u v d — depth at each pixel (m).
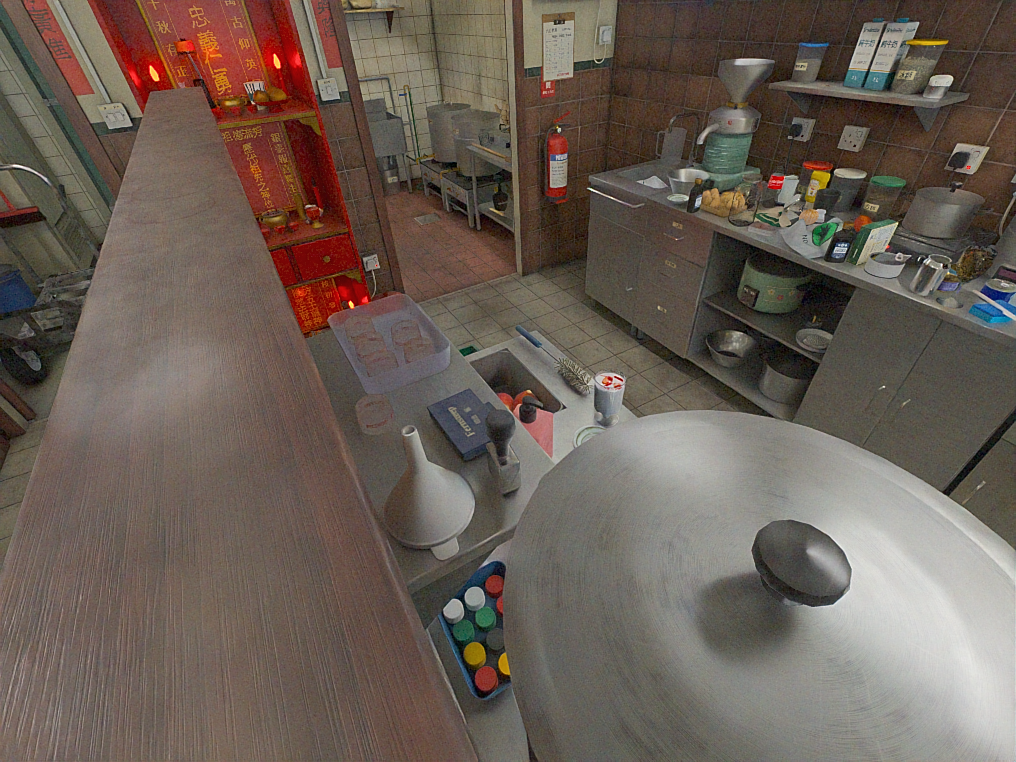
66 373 0.212
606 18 2.767
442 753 0.099
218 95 2.054
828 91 1.788
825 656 0.192
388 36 4.674
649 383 2.471
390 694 0.107
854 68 1.773
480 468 0.472
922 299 1.437
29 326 2.522
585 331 2.878
